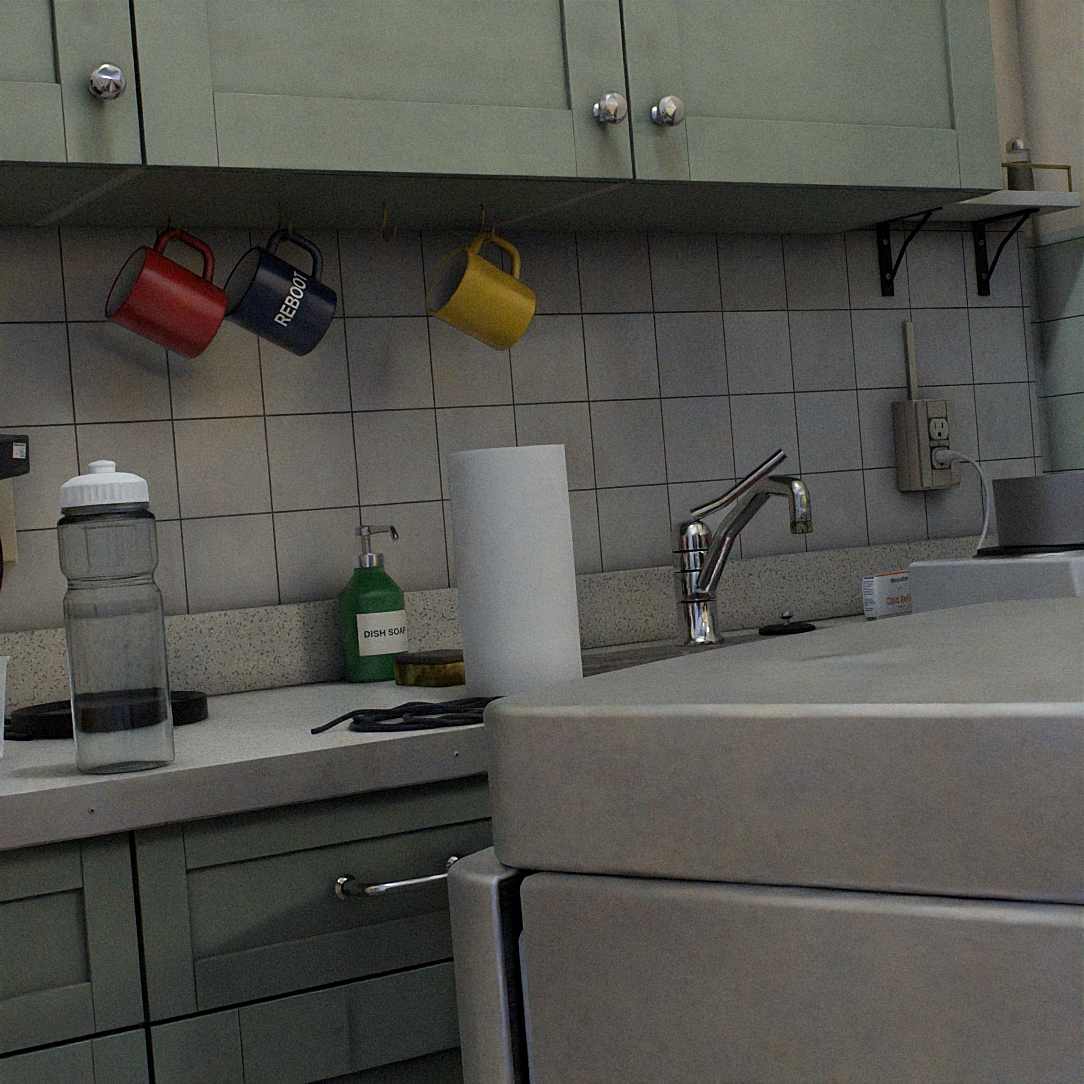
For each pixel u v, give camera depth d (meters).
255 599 2.138
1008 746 0.889
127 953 1.431
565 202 2.147
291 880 1.511
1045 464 2.790
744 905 0.966
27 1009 1.391
